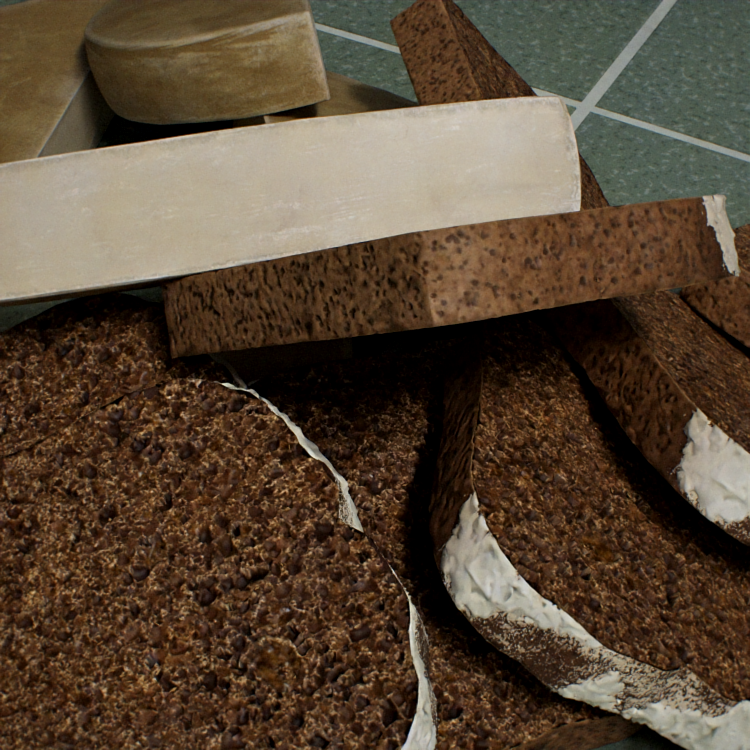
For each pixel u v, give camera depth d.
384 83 0.596
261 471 0.345
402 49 0.475
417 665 0.316
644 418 0.374
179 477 0.348
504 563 0.344
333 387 0.410
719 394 0.383
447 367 0.404
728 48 0.630
